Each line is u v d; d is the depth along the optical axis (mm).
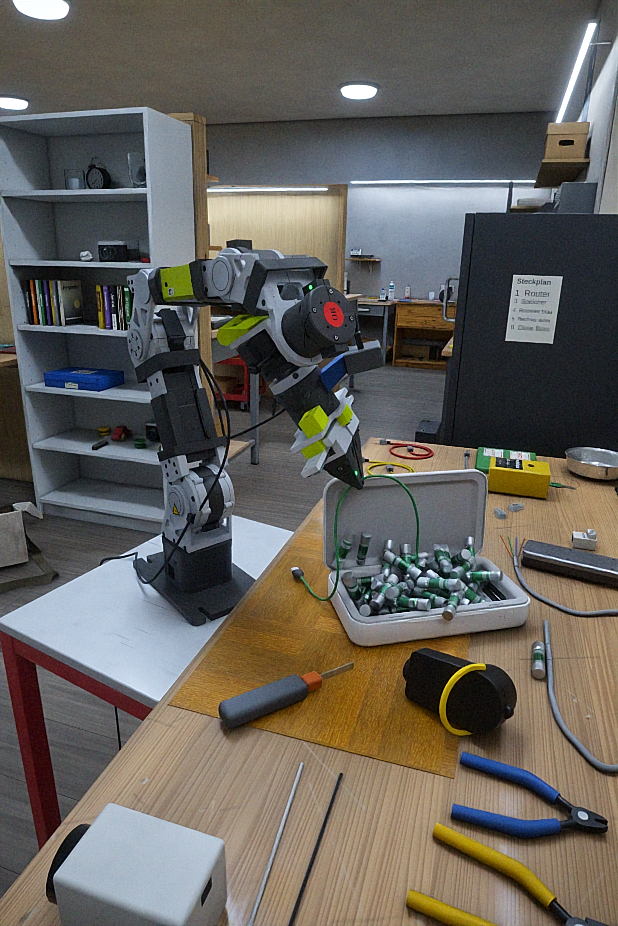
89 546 2568
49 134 2539
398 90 5666
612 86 2682
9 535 2316
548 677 629
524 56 4602
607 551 921
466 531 823
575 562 830
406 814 474
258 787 495
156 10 3907
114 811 400
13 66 5137
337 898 409
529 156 6430
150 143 2158
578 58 3111
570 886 419
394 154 6829
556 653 676
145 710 689
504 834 458
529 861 437
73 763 1470
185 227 2465
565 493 1151
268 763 519
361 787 498
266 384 5322
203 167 2524
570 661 663
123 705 709
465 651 675
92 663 728
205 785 495
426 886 418
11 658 816
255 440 3578
